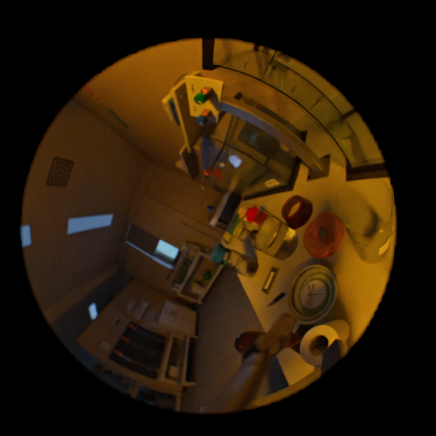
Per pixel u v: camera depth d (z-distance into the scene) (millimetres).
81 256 1379
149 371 739
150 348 1234
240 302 1346
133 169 2091
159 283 2970
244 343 68
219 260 304
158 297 2767
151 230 2759
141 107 502
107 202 1777
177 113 380
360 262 60
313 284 124
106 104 390
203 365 938
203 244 2839
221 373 626
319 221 152
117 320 1357
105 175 1414
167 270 2915
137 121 727
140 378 526
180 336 1652
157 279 2950
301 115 216
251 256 384
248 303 1193
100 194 1498
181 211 2719
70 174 709
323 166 176
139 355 968
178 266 2904
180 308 2293
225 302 1691
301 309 117
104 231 1989
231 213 1546
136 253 2833
